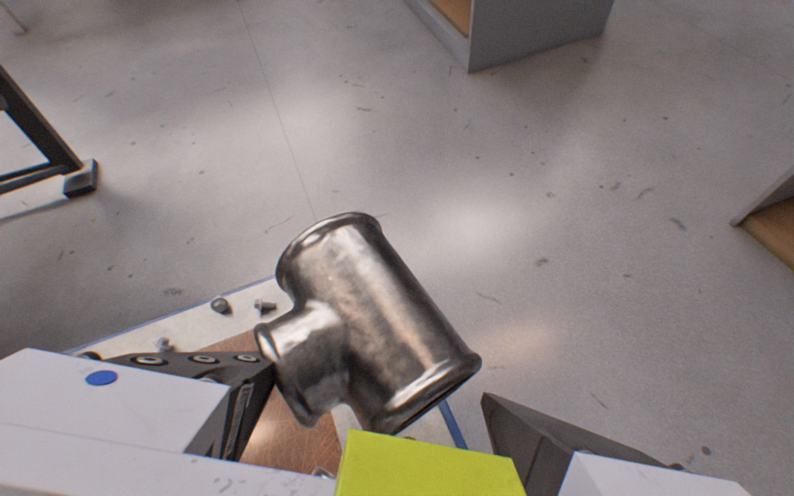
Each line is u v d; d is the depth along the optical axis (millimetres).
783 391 918
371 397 125
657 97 1543
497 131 1484
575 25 1720
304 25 2026
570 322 1042
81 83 1835
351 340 131
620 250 1159
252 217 1311
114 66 1904
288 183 1391
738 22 1813
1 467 52
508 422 125
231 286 1164
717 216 1208
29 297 1182
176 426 68
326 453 343
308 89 1706
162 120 1640
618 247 1165
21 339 1105
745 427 880
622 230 1198
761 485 819
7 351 1087
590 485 80
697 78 1596
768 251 1129
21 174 1363
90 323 1121
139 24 2135
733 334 1000
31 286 1205
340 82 1722
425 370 123
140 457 59
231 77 1792
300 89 1709
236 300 434
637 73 1638
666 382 944
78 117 1685
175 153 1517
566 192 1296
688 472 96
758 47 1693
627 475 84
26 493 50
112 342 414
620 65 1676
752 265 1107
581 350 999
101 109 1708
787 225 1117
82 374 74
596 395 936
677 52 1706
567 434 109
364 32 1952
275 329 135
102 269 1226
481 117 1535
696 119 1459
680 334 1007
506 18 1557
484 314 1069
